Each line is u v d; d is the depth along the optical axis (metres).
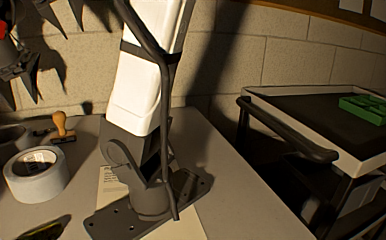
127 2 0.552
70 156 0.428
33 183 0.287
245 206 0.336
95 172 0.390
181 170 0.397
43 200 0.305
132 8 0.190
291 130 0.528
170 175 0.293
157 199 0.279
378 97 0.826
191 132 0.558
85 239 0.258
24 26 0.480
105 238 0.253
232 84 0.769
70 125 0.554
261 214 0.321
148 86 0.215
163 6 0.179
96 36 0.562
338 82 0.960
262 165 0.933
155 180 0.275
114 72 0.621
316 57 0.850
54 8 0.492
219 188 0.374
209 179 0.395
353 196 0.650
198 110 0.693
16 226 0.253
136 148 0.240
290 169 0.751
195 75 0.710
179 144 0.502
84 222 0.271
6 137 0.428
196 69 0.703
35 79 0.433
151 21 0.189
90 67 0.591
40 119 0.595
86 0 0.513
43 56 0.531
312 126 0.565
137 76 0.216
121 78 0.223
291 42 0.779
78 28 0.536
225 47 0.703
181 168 0.403
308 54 0.829
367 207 0.718
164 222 0.297
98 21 0.548
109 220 0.281
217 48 0.696
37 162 0.366
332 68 0.908
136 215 0.294
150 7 0.184
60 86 0.581
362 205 0.727
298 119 0.604
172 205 0.270
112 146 0.245
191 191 0.348
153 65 0.205
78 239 0.256
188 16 0.204
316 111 0.674
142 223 0.283
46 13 0.292
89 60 0.582
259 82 0.804
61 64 0.558
